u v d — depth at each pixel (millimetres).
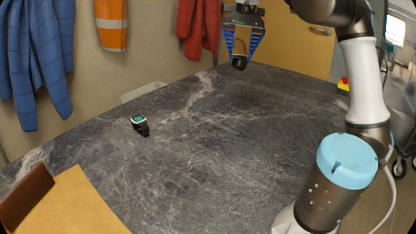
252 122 651
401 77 4443
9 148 709
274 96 822
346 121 290
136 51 1290
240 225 340
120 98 1310
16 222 237
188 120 658
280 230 292
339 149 209
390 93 3010
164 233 322
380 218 912
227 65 1172
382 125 230
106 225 316
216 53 1694
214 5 1481
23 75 632
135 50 1281
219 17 1545
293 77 1038
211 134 594
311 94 854
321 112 712
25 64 631
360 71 246
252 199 394
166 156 509
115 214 346
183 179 444
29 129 701
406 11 5031
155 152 521
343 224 970
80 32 924
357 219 972
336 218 206
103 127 612
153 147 538
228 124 640
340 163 190
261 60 1719
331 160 196
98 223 316
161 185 426
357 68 249
